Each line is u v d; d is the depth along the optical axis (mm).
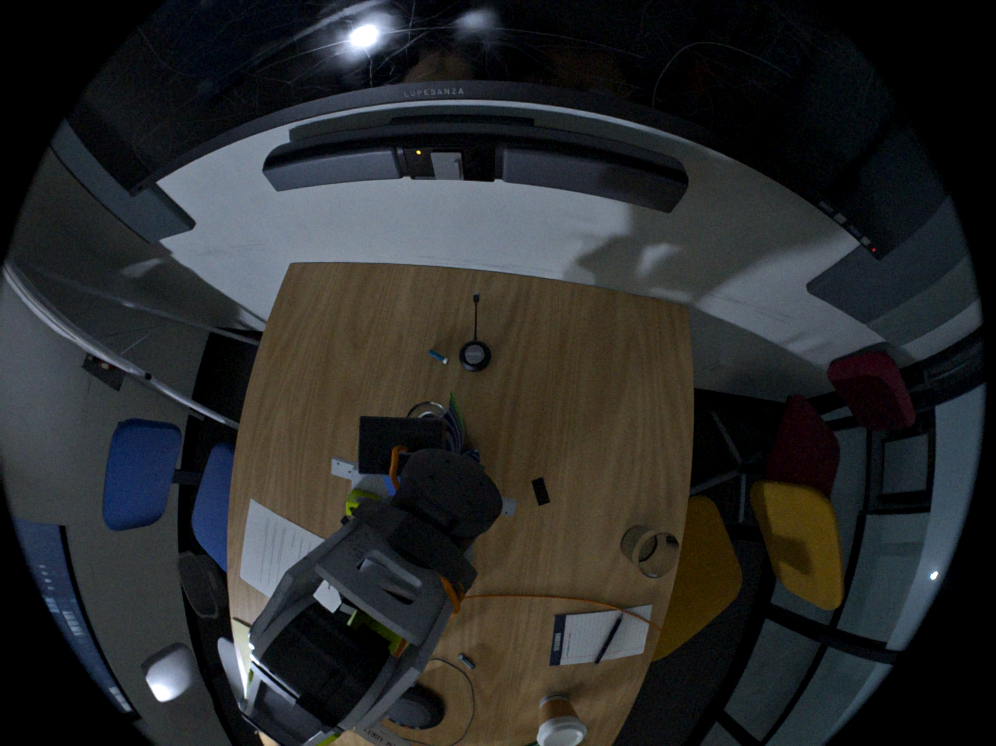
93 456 549
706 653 935
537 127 266
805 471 664
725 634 955
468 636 451
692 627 607
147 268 651
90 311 518
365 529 156
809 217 258
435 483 155
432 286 625
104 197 235
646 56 125
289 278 647
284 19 90
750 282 459
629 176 262
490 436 547
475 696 409
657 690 899
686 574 656
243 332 1373
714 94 132
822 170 133
